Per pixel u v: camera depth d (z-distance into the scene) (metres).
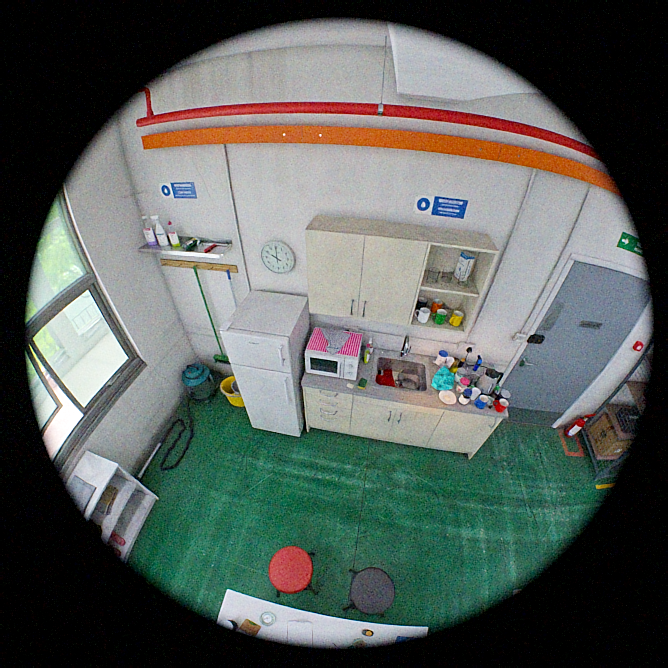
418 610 1.796
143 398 2.595
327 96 1.514
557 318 2.171
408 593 1.902
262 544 2.160
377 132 1.542
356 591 1.613
